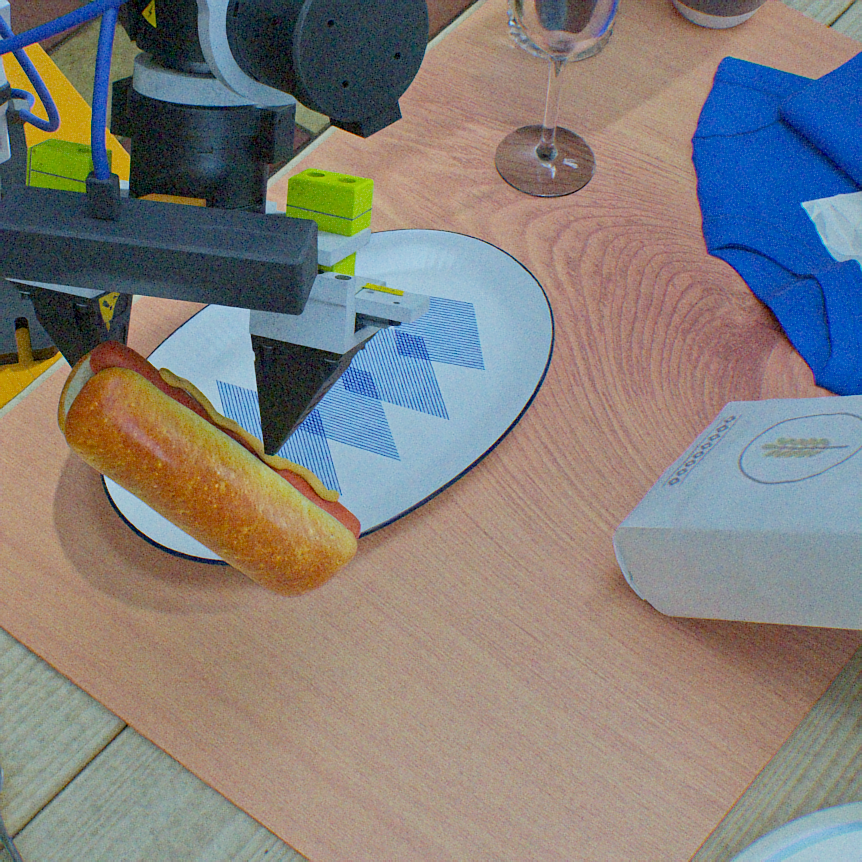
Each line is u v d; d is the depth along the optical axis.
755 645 1.103
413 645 1.106
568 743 1.069
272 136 0.916
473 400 1.195
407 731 1.075
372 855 1.032
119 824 1.047
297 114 2.467
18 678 1.099
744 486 1.037
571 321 1.240
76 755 1.071
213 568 1.137
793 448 1.039
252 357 1.216
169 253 0.866
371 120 0.855
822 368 1.213
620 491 1.165
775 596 1.024
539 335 1.214
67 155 0.945
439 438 1.179
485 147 1.329
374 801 1.050
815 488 0.998
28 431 1.195
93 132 0.857
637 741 1.069
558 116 1.345
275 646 1.107
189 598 1.126
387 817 1.045
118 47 2.540
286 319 0.922
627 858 1.029
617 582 1.128
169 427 0.938
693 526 1.045
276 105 0.889
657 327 1.237
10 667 1.103
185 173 0.917
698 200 1.297
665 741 1.069
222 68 0.869
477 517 1.156
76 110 1.445
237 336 1.225
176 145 0.915
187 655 1.104
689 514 1.050
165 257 0.868
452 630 1.111
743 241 1.267
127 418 0.931
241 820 1.047
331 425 1.185
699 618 1.114
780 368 1.217
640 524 1.075
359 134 0.858
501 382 1.202
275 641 1.109
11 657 1.107
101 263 0.877
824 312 1.229
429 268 1.255
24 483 1.173
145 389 0.936
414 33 0.852
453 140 1.333
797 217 1.283
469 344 1.220
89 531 1.153
